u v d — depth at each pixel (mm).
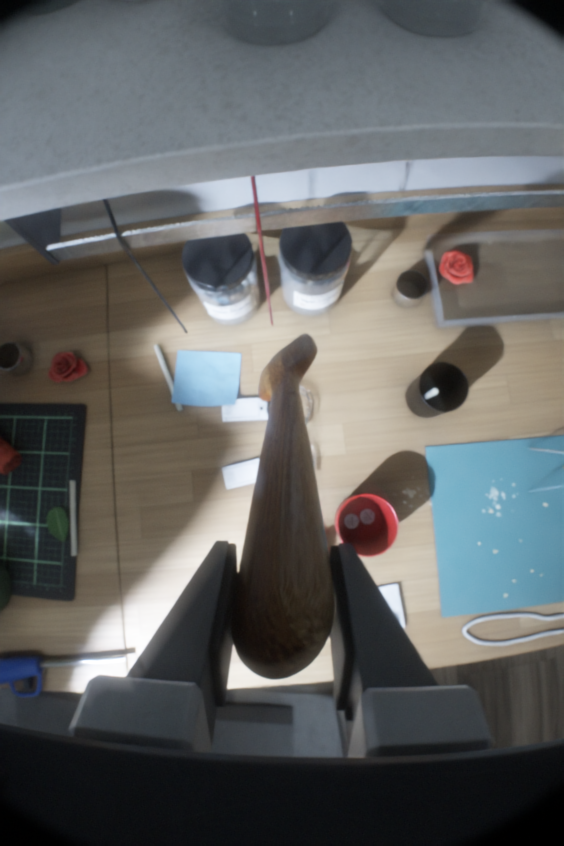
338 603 90
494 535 518
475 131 150
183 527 543
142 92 157
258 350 574
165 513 547
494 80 150
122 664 520
